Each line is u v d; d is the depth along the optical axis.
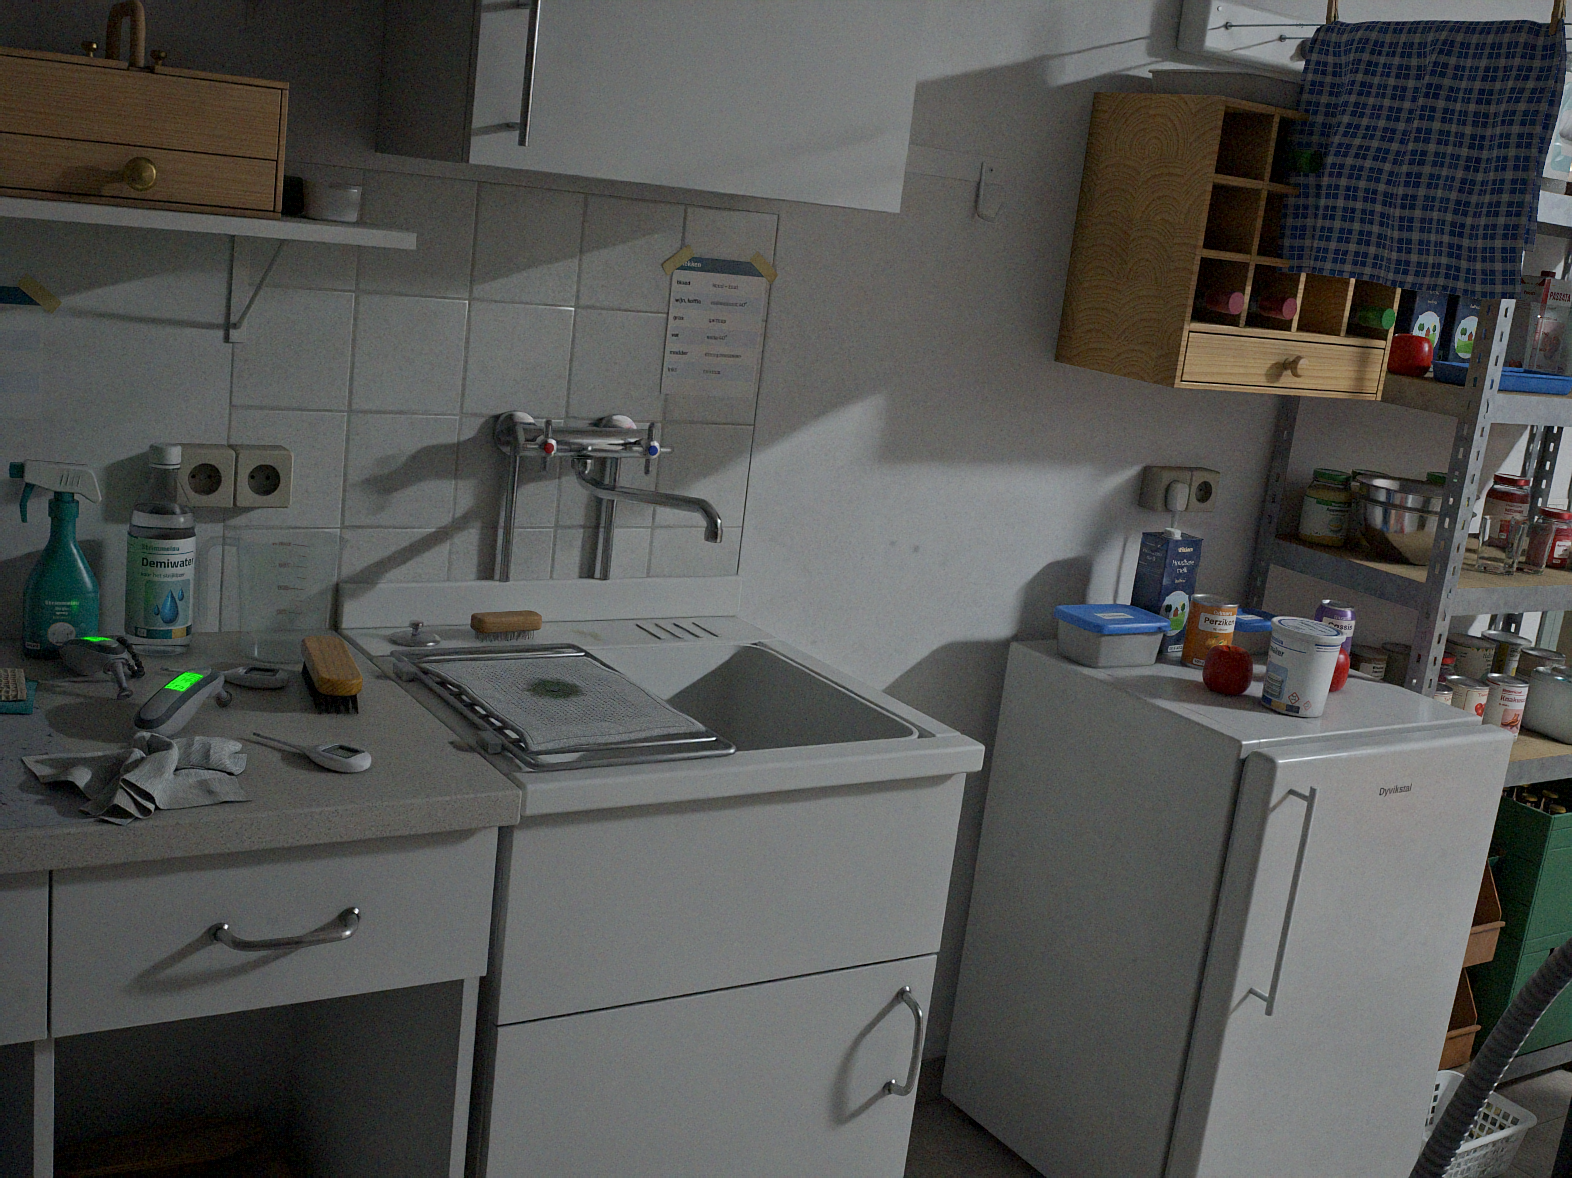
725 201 2.383
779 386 2.505
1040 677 2.751
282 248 1.910
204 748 1.678
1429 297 3.030
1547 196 2.682
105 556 2.060
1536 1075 3.402
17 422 1.969
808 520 2.592
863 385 2.583
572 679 2.088
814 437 2.560
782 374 2.503
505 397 2.284
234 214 1.808
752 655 2.403
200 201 1.788
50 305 1.955
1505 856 3.209
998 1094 2.860
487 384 2.265
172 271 2.018
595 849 1.845
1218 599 2.806
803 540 2.597
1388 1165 2.765
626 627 2.409
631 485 2.418
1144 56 2.709
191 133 1.766
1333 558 2.973
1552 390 2.884
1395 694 2.770
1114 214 2.642
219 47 1.982
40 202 1.686
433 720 1.917
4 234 1.912
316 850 1.663
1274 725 2.502
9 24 1.860
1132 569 2.979
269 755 1.747
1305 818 2.356
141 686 1.908
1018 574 2.842
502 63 1.857
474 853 1.756
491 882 1.776
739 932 1.978
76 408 2.000
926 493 2.698
